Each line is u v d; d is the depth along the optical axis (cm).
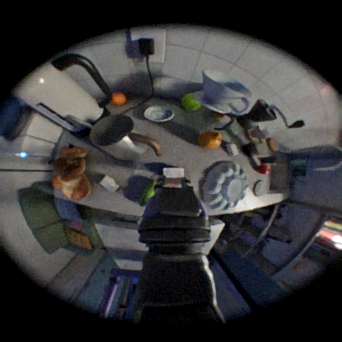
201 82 12.5
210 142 18.9
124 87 14.2
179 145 23.2
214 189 23.0
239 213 94.2
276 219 45.9
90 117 13.1
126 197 21.6
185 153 23.6
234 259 77.9
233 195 24.1
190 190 7.6
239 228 82.1
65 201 44.9
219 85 6.0
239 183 24.3
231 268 67.9
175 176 21.1
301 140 19.5
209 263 95.2
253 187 29.6
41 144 10.5
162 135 22.3
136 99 19.6
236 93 6.4
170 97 21.3
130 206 21.9
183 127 23.1
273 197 35.3
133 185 21.8
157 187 13.1
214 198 23.3
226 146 25.5
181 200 6.1
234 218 113.5
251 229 72.5
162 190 7.3
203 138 19.2
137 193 22.1
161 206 5.3
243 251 58.7
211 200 23.7
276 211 46.1
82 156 16.4
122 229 18.2
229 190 23.6
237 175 24.8
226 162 25.8
